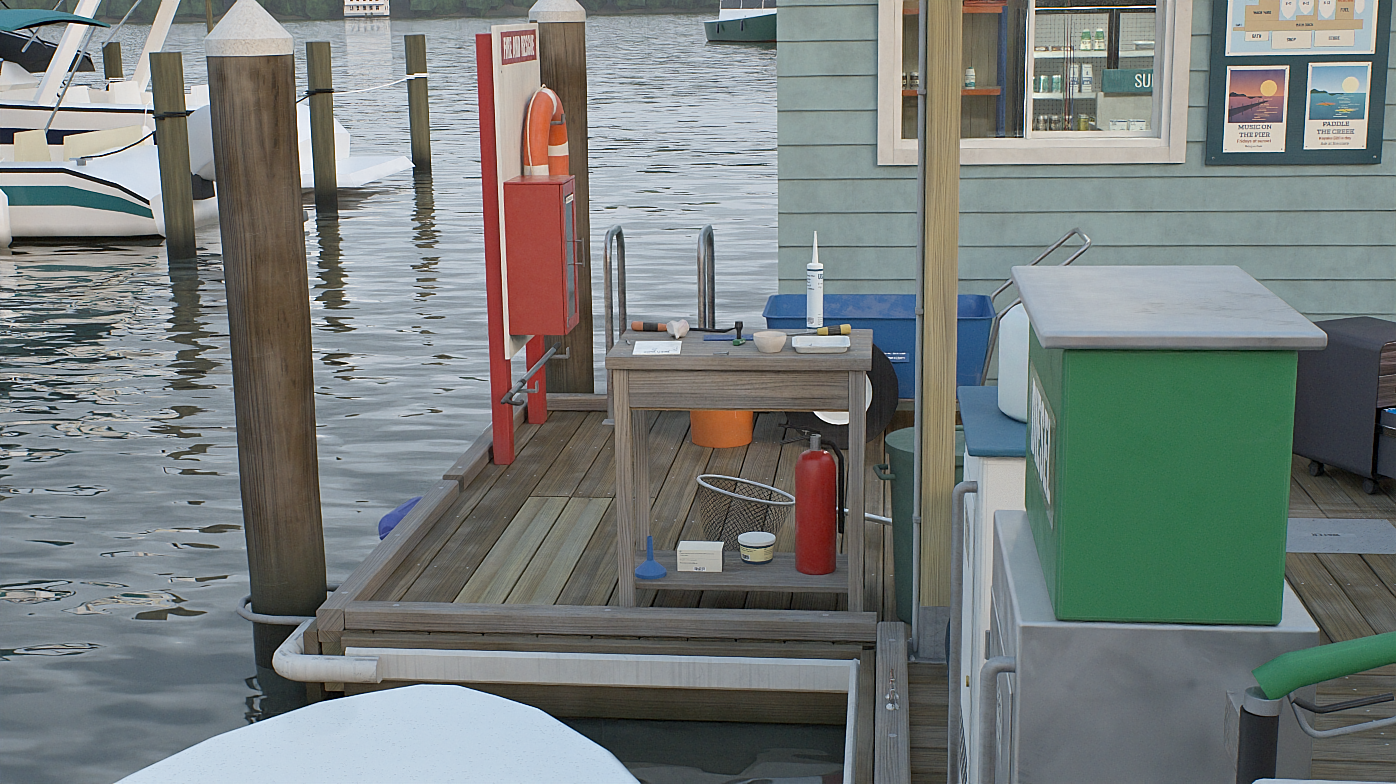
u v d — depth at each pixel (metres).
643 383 5.106
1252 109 7.491
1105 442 2.277
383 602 5.305
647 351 5.123
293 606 5.591
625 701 5.163
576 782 3.115
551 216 6.886
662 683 5.104
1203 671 2.330
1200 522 2.286
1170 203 7.638
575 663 5.122
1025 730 2.377
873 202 7.786
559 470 7.048
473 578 5.735
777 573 5.352
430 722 3.351
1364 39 7.376
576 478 6.924
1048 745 2.378
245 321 5.383
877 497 6.584
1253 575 2.293
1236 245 7.654
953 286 4.715
